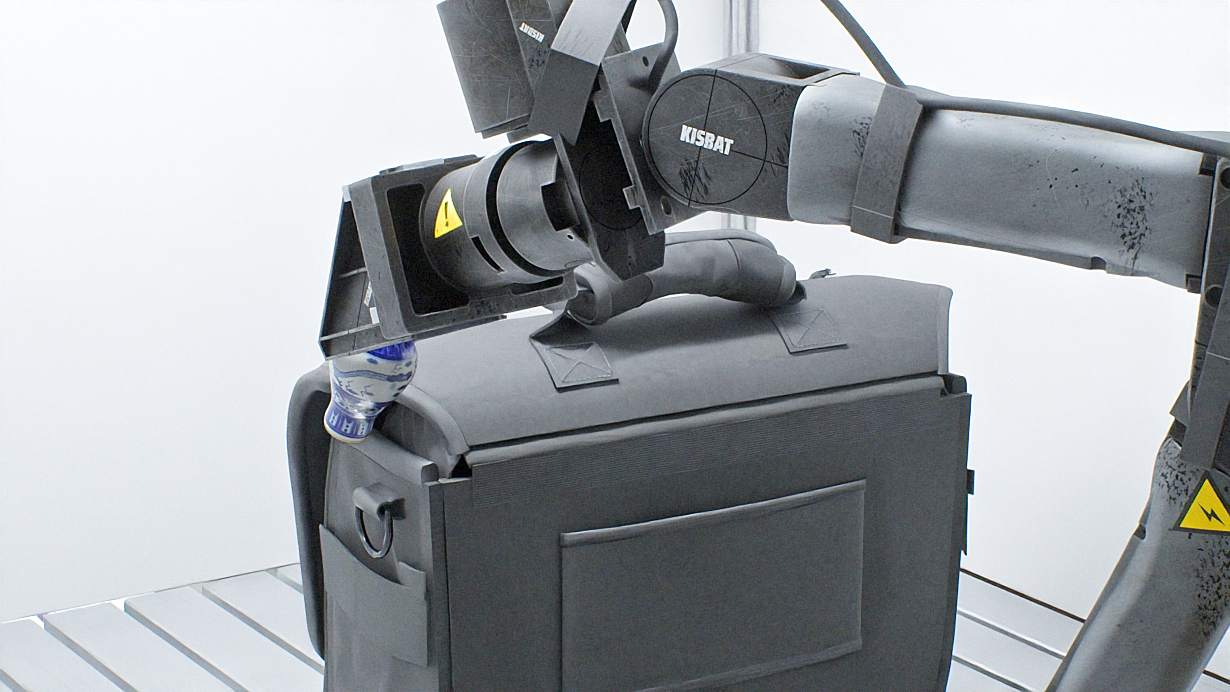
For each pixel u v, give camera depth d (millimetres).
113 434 1811
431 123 1899
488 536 1380
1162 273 1000
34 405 1774
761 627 1472
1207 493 1007
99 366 1795
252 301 1849
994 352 1841
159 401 1825
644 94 1113
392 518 1376
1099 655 1047
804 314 1491
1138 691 1043
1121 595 1040
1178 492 1013
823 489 1476
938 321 1527
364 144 1872
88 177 1762
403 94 1881
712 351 1451
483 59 1111
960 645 1753
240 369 1855
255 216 1837
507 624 1397
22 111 1726
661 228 1097
